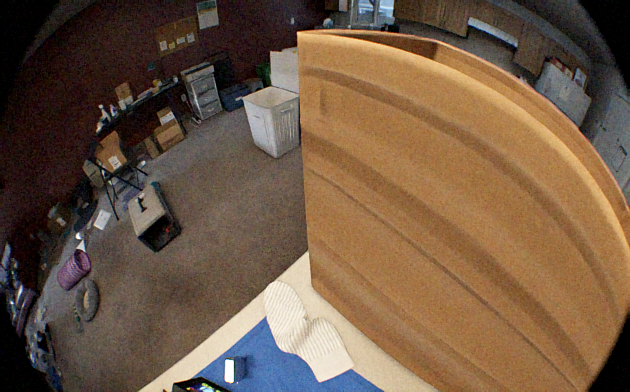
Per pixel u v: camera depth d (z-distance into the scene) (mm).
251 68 2889
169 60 1803
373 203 87
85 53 710
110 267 1105
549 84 963
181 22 1532
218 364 225
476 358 83
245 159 1912
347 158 84
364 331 255
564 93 841
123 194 1630
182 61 1962
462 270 66
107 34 821
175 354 822
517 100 114
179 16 1448
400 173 67
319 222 142
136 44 1271
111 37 902
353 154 80
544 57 938
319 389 212
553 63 806
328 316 288
